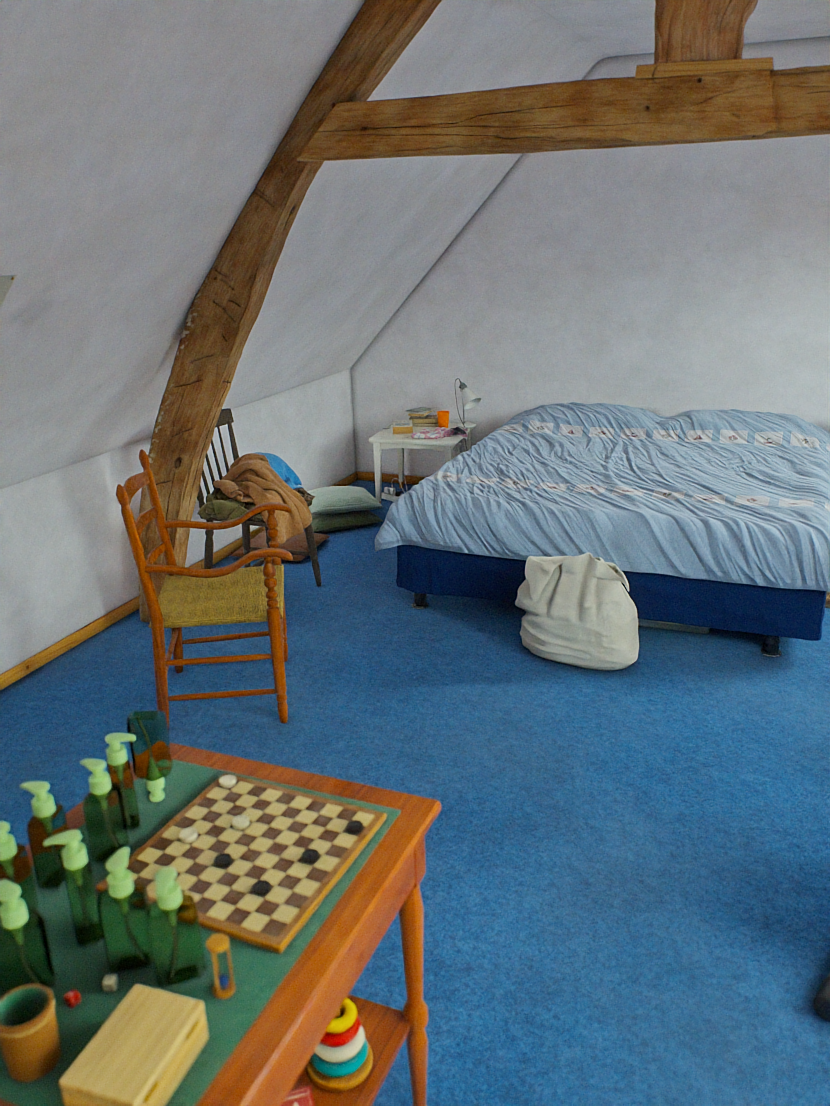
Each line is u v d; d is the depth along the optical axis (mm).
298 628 4141
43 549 3818
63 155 2329
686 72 2441
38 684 3709
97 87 2229
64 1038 1184
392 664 3777
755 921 2355
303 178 3166
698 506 3840
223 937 1226
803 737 3162
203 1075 1126
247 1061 1144
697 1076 1940
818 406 5186
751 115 2402
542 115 2640
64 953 1323
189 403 3758
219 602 3320
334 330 5258
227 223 3275
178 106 2529
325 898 1413
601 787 2924
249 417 5140
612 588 3515
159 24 2221
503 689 3548
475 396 5770
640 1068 1962
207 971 1283
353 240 4358
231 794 1658
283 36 2644
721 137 2492
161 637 3196
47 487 3802
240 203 3232
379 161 3861
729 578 3616
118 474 4193
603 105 2558
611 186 5215
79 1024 1204
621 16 3968
